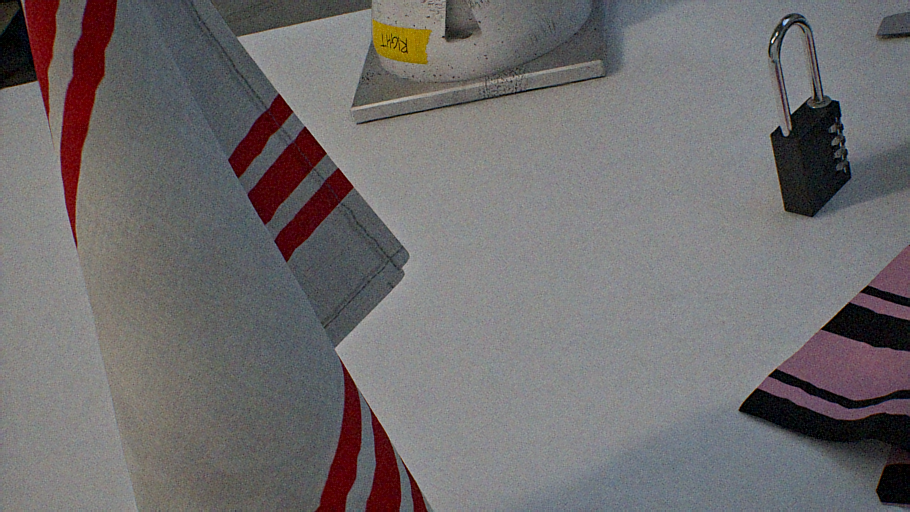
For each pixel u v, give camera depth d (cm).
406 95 105.6
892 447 69.1
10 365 93.7
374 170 101.2
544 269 87.4
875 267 80.0
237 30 310.9
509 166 97.3
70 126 52.5
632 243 87.3
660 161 93.3
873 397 71.1
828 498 67.9
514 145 99.2
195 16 59.0
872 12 101.2
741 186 89.0
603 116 99.2
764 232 84.9
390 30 106.5
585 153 96.2
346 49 116.8
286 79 115.3
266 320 55.4
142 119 52.2
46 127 119.8
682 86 99.7
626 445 74.1
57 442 86.1
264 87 62.4
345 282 68.4
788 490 69.0
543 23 104.5
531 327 83.5
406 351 84.6
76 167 53.3
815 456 70.2
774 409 72.9
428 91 105.2
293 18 308.3
